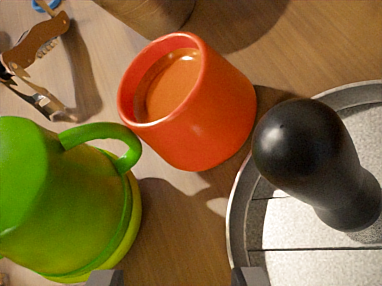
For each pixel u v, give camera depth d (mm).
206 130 224
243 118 234
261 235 214
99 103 357
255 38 291
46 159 199
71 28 437
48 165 198
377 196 160
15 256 216
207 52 220
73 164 216
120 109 237
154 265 258
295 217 208
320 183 129
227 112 226
